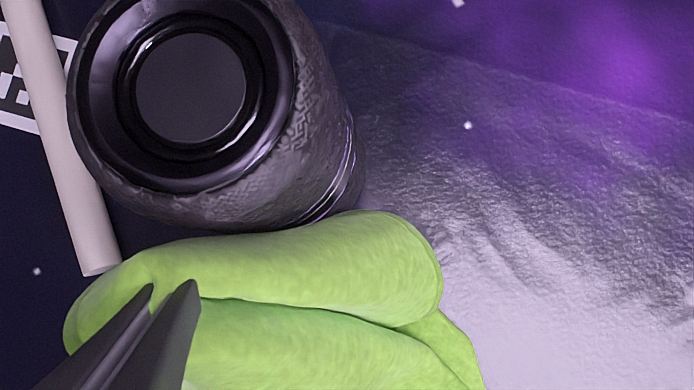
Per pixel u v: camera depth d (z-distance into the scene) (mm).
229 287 155
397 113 322
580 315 302
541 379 301
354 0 331
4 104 344
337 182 233
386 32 327
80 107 168
